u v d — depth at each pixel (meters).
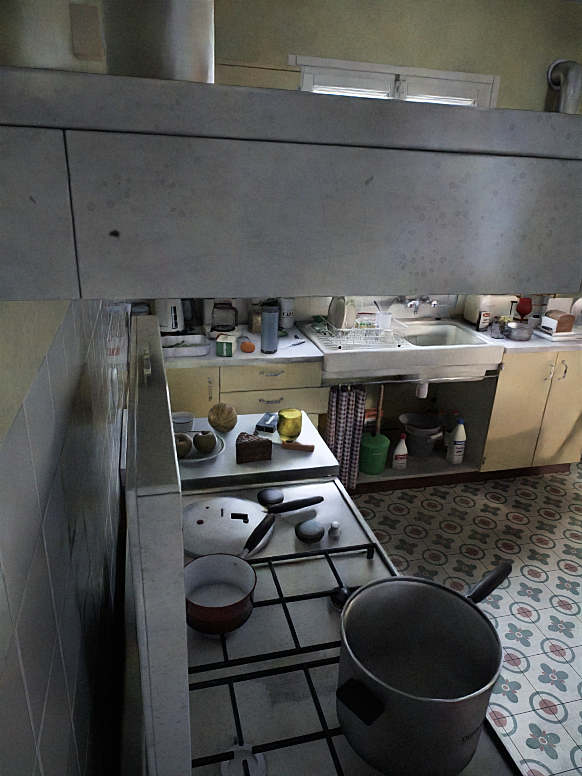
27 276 0.338
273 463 1.575
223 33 2.518
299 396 2.667
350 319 2.792
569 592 2.399
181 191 0.342
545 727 1.798
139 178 0.333
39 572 0.420
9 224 0.325
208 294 0.371
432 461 3.211
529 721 1.816
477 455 3.158
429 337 3.234
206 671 0.949
